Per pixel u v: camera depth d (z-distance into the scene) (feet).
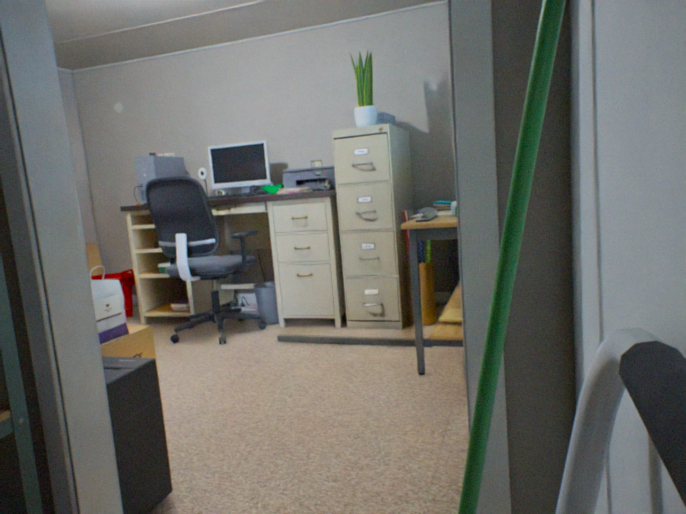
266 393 8.269
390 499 5.280
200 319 11.812
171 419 7.610
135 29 12.272
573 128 2.476
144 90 14.894
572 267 2.725
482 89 2.700
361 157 10.886
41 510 3.987
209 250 10.988
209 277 11.270
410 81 12.473
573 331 2.784
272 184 12.737
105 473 4.441
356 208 11.095
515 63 2.674
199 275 11.318
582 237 2.231
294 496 5.464
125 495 5.026
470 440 2.222
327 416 7.266
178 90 14.542
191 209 10.713
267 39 13.470
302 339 10.802
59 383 4.057
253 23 12.447
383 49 12.563
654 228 1.023
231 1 10.941
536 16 2.612
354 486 5.551
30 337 4.020
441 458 5.962
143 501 5.253
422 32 12.216
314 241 11.543
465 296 2.894
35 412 4.192
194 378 9.230
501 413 2.932
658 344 0.832
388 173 10.754
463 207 2.822
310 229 11.529
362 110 11.044
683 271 0.850
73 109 15.589
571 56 2.500
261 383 8.716
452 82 2.782
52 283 3.995
